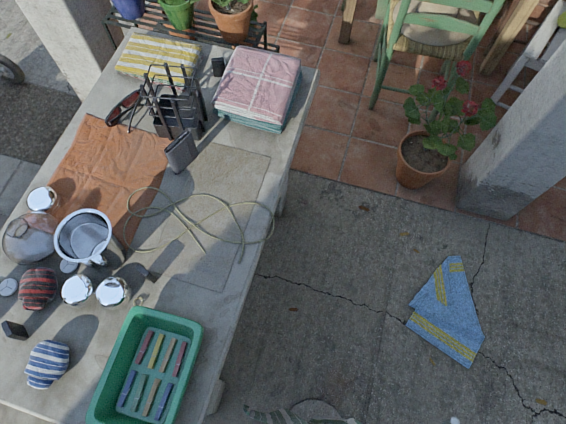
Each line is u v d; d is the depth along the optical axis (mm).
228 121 1133
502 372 1593
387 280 1753
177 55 1191
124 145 1099
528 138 1382
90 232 927
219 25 1439
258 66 1113
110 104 1160
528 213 1887
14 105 2172
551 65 1323
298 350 1631
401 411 1535
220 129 1121
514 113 1519
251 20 1656
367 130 2093
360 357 1618
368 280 1753
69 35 1640
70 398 832
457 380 1581
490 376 1586
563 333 1655
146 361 858
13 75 2170
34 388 840
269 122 1079
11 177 1984
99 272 947
